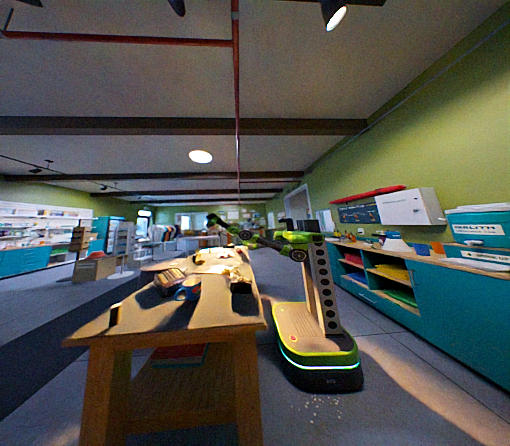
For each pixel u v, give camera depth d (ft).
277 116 5.042
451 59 3.193
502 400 2.059
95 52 3.025
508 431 1.763
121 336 1.407
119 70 3.386
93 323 1.597
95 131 4.811
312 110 4.828
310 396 2.190
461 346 2.429
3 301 5.578
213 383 1.941
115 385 1.498
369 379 2.392
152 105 4.394
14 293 6.271
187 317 1.641
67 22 2.573
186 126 4.842
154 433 1.858
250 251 13.742
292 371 2.346
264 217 26.233
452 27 2.836
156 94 4.034
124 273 8.302
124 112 4.620
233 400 1.745
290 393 2.237
